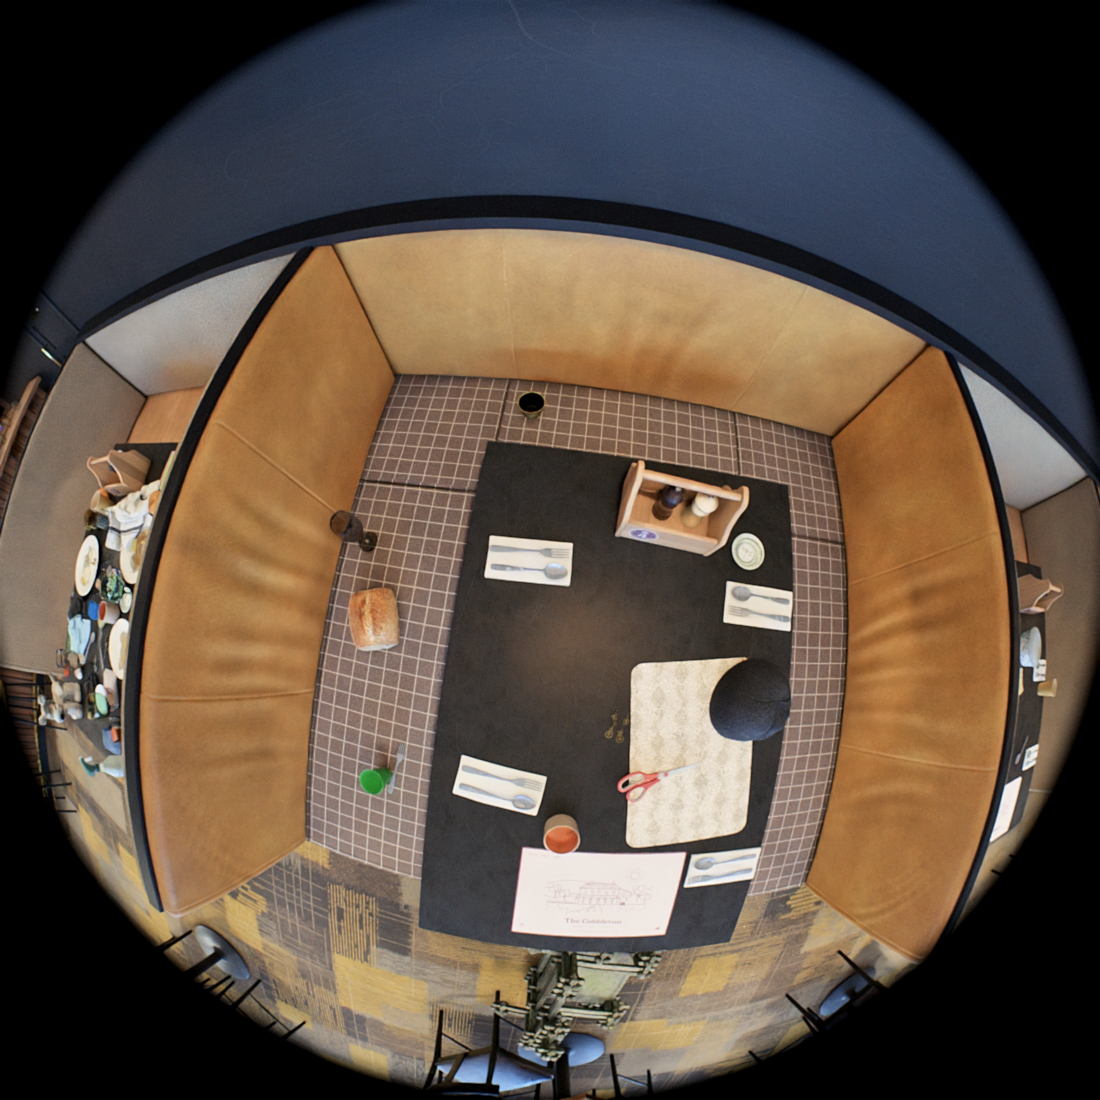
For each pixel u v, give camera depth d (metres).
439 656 1.208
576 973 0.809
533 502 1.031
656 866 0.754
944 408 0.741
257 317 0.724
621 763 0.843
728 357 1.156
